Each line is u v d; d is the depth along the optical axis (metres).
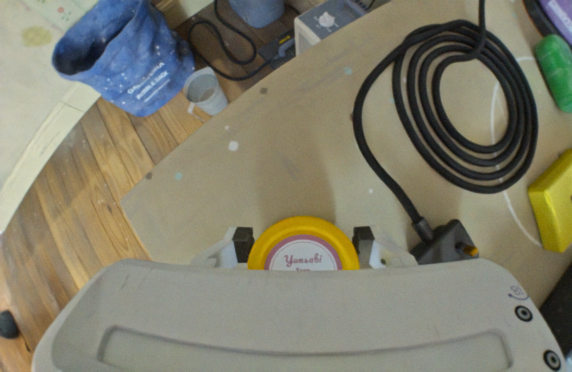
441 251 0.138
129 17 0.786
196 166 0.178
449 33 0.170
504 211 0.158
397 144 0.168
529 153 0.154
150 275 0.091
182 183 0.178
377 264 0.124
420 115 0.162
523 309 0.058
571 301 0.117
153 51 0.739
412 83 0.163
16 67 0.587
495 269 0.080
